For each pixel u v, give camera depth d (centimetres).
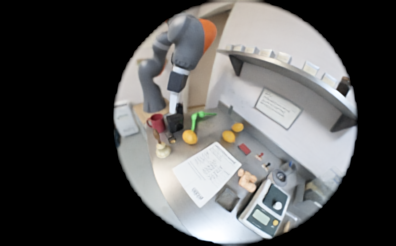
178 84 22.9
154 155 29.0
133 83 77.8
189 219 16.0
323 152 36.0
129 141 76.8
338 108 24.6
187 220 15.4
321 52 23.9
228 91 75.6
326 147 34.4
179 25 11.6
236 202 25.5
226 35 58.3
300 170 46.6
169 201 18.2
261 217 18.1
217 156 43.1
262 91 54.0
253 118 65.7
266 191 27.3
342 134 26.4
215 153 44.2
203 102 236.1
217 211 22.0
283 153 53.6
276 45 38.9
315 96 34.6
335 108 27.9
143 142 91.8
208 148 45.2
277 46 38.8
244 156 49.1
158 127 37.2
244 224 17.5
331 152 32.1
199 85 192.6
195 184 27.9
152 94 47.2
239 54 37.9
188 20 11.8
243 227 18.2
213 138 52.7
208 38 19.6
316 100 34.7
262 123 61.6
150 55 76.5
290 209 26.0
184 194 23.0
